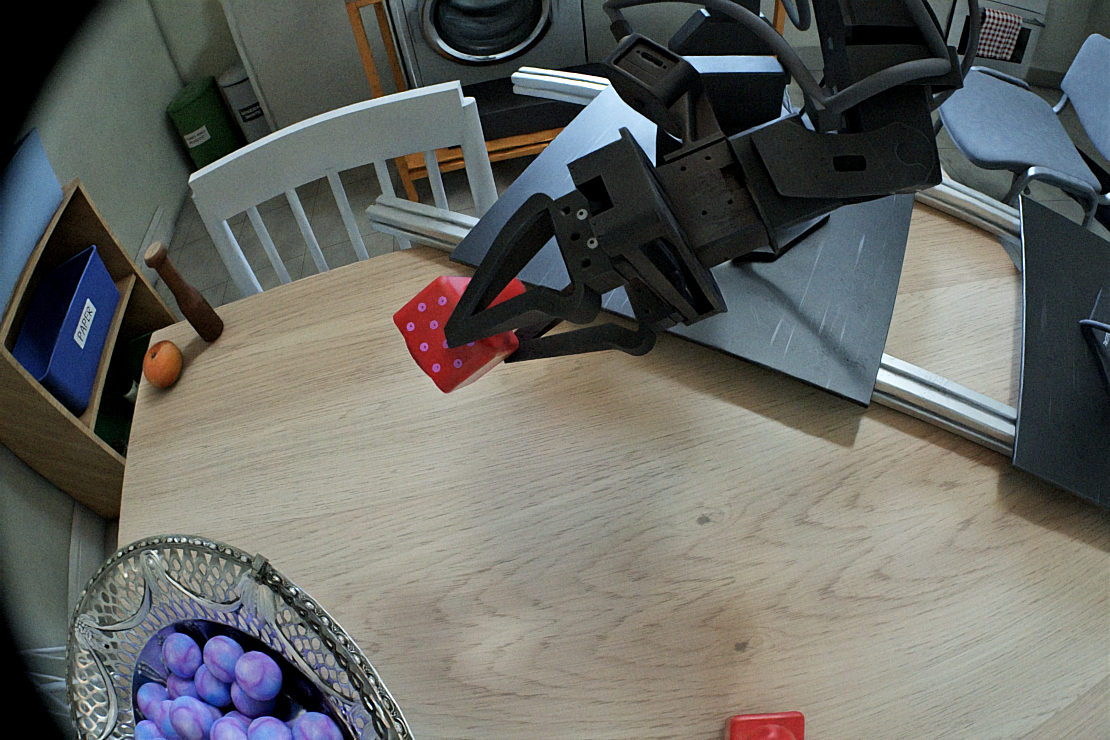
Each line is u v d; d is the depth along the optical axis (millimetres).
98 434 1193
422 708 369
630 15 1735
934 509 431
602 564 424
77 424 860
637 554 427
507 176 1771
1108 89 1013
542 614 406
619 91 292
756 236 256
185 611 337
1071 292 497
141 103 1504
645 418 484
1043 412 428
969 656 366
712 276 328
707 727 360
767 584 411
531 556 429
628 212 198
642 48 262
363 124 569
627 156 200
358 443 480
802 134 224
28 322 904
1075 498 422
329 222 1725
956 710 346
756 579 413
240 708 313
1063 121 2055
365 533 439
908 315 529
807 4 276
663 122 288
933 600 393
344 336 540
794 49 2015
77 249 1003
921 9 174
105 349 1026
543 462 467
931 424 469
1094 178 1076
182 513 446
